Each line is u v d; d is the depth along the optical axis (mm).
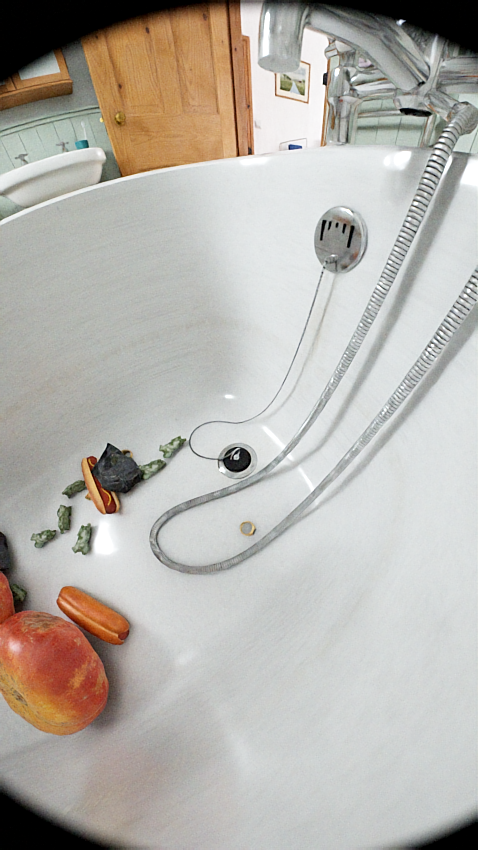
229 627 253
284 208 189
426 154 81
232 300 336
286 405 383
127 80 400
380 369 211
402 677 68
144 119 571
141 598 274
